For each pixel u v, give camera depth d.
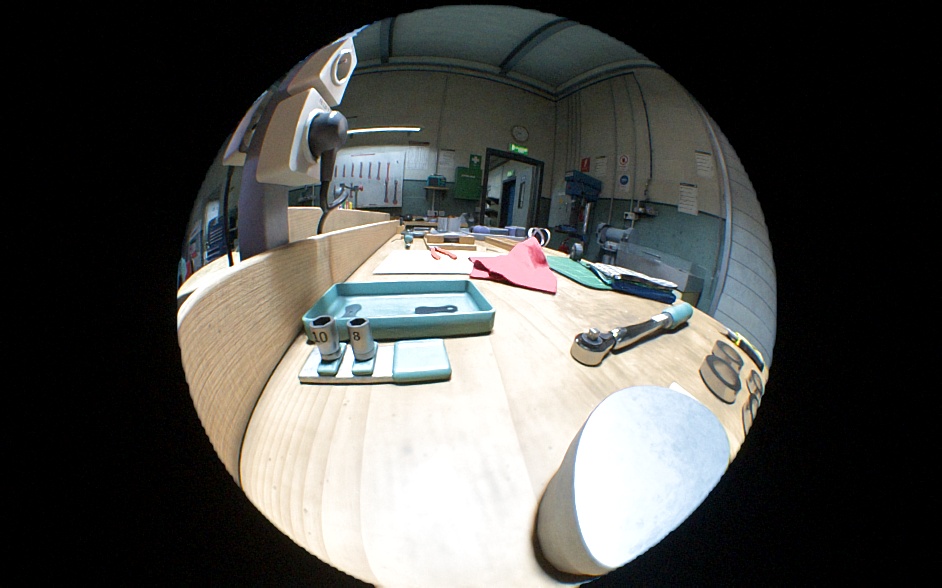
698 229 1.008
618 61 0.711
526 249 0.353
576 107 1.979
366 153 2.069
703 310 1.051
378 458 0.061
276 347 0.091
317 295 0.162
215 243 1.230
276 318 0.095
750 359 0.093
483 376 0.116
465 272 0.319
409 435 0.075
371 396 0.091
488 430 0.082
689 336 0.174
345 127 0.099
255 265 0.071
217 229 1.156
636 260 1.211
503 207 5.041
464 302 0.208
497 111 2.267
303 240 0.135
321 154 0.098
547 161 2.816
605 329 0.182
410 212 2.627
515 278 0.291
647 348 0.150
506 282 0.299
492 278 0.296
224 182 0.992
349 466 0.054
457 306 0.197
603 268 0.391
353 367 0.095
